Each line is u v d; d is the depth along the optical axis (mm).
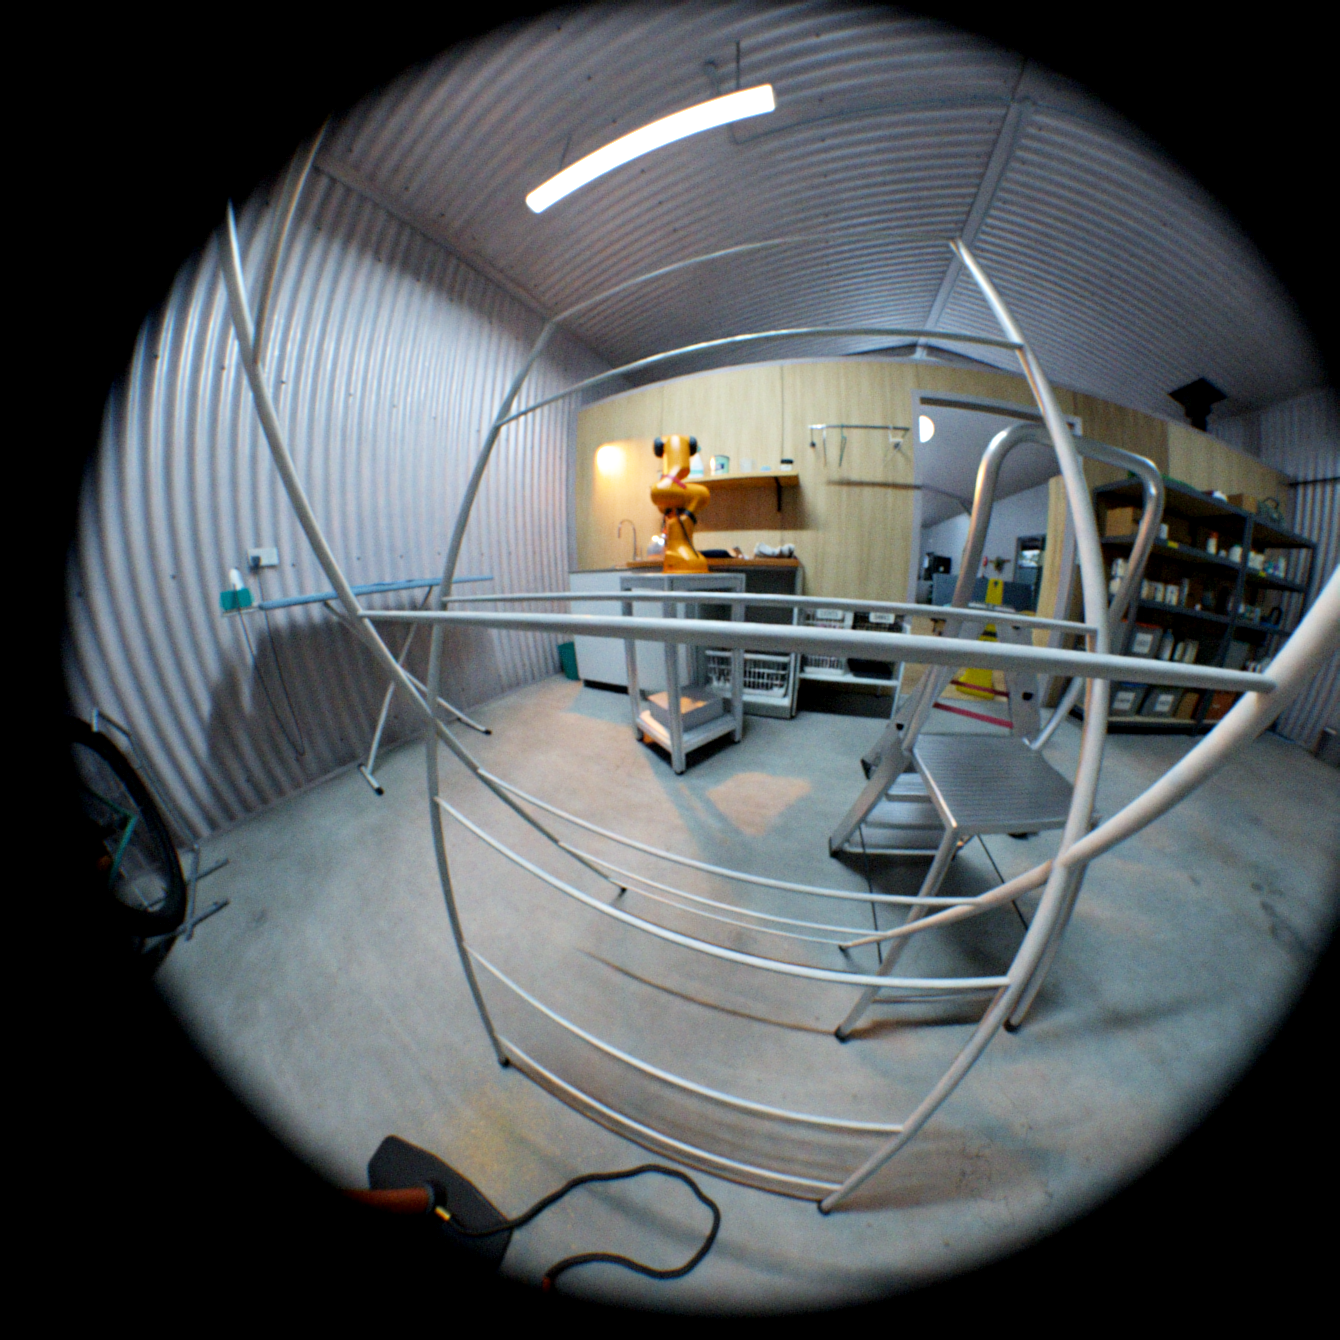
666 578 955
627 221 881
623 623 81
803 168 630
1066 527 1339
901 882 658
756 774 1196
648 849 238
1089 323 968
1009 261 913
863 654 65
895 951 309
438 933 408
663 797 1047
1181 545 725
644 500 2078
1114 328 849
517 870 655
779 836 873
